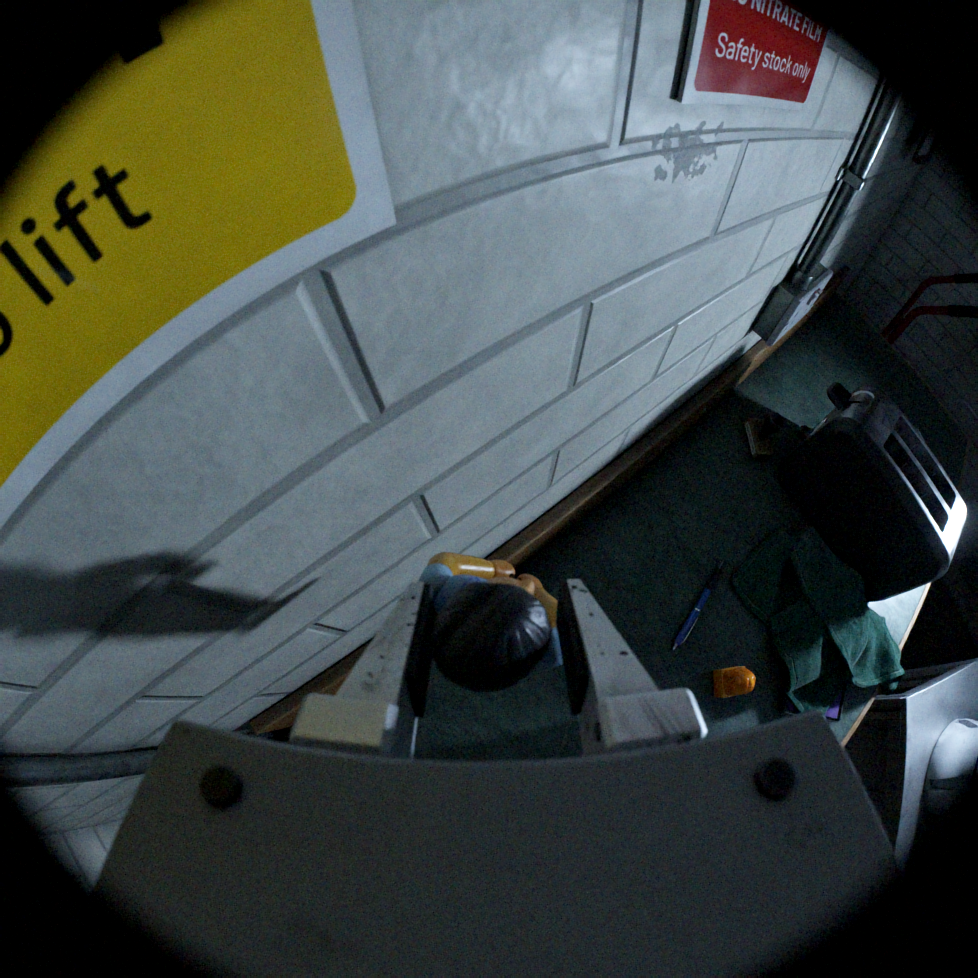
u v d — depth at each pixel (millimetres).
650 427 481
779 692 422
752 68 95
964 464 535
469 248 118
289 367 111
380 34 50
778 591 473
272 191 66
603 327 214
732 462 557
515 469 295
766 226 240
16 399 51
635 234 162
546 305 167
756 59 91
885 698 475
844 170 234
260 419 118
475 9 53
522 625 79
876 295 1032
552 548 518
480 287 136
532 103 84
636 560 507
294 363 111
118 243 51
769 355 633
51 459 67
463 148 87
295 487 154
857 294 1107
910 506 338
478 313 146
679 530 520
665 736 57
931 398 607
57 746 144
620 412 353
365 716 63
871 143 191
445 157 87
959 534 314
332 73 52
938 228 648
